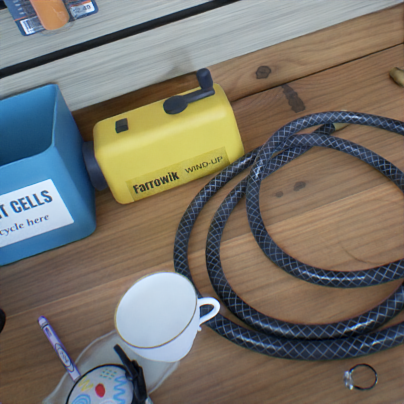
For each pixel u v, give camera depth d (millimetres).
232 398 388
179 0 613
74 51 625
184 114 566
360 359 391
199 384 403
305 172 568
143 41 625
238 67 694
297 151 584
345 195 529
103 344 450
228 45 652
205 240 522
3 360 457
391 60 703
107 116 682
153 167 568
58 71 617
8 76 606
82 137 687
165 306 448
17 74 607
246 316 429
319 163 575
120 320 419
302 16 658
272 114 665
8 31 583
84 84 632
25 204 519
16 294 517
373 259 460
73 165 554
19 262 552
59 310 490
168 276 441
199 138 566
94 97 643
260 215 516
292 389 384
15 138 628
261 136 635
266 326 417
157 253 522
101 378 333
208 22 633
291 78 720
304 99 676
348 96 660
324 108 651
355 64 714
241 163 581
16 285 527
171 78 655
